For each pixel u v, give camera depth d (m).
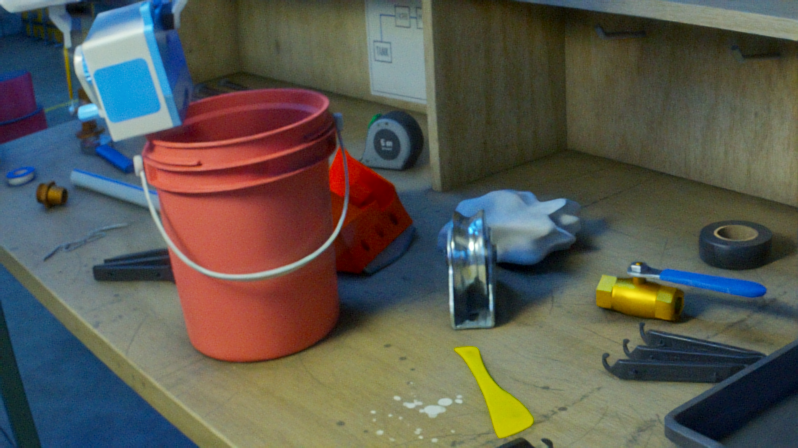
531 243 1.040
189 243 0.802
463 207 1.081
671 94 1.273
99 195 1.240
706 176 1.283
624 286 0.948
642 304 0.940
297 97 0.908
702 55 1.228
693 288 1.016
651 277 0.937
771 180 1.229
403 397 0.817
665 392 0.839
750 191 1.252
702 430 0.765
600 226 1.155
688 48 1.236
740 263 1.054
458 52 1.206
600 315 0.959
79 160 1.385
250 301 0.828
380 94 1.613
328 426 0.772
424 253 1.079
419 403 0.809
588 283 1.021
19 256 1.049
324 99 0.872
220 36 1.808
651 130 1.310
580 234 1.133
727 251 1.050
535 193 1.247
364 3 1.571
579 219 1.095
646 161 1.331
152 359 0.849
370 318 0.940
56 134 1.523
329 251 0.889
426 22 1.166
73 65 6.383
